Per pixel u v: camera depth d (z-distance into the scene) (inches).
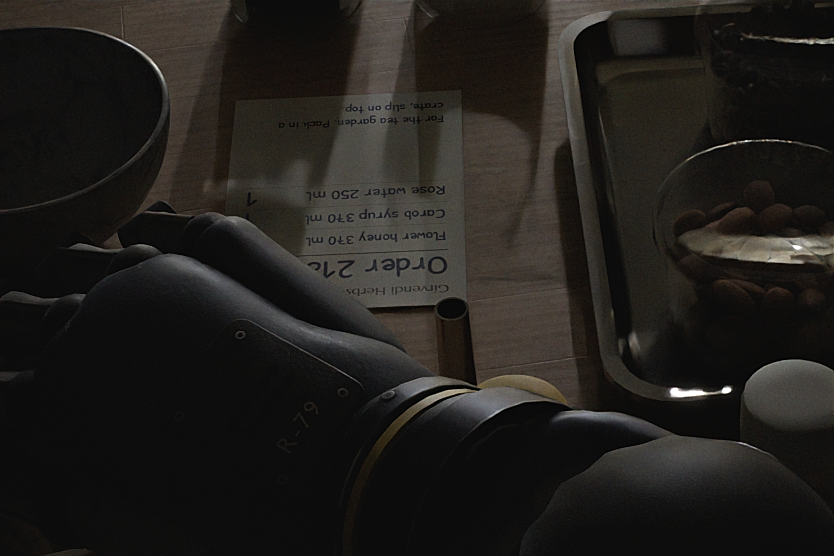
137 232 23.34
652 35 41.02
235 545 20.49
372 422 19.56
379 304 36.74
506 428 19.30
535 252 37.58
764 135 38.09
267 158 39.81
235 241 21.89
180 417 20.61
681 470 17.37
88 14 43.62
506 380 25.37
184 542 20.94
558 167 39.26
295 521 20.16
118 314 21.34
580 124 38.54
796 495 17.47
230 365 20.76
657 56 41.18
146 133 38.35
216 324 21.08
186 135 40.52
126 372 21.00
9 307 23.00
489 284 37.04
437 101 40.80
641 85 40.80
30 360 23.91
